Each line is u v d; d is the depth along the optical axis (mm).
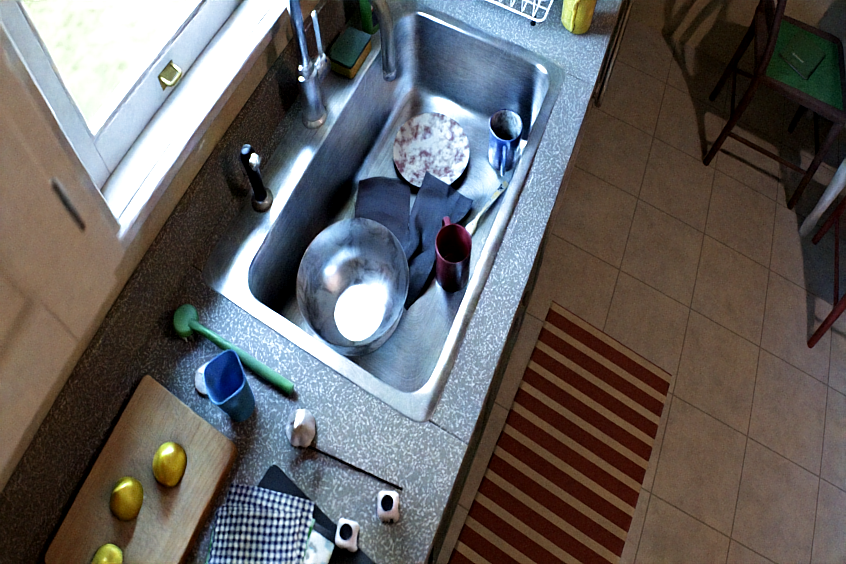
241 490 866
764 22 2075
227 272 1037
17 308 398
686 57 2623
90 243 446
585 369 1945
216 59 1006
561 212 2226
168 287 1001
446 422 923
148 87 919
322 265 1216
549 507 1748
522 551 1692
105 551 784
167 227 962
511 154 1346
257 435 910
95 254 455
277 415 925
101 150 862
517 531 1718
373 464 893
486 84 1386
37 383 428
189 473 859
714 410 1878
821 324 1905
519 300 1017
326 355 968
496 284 1031
